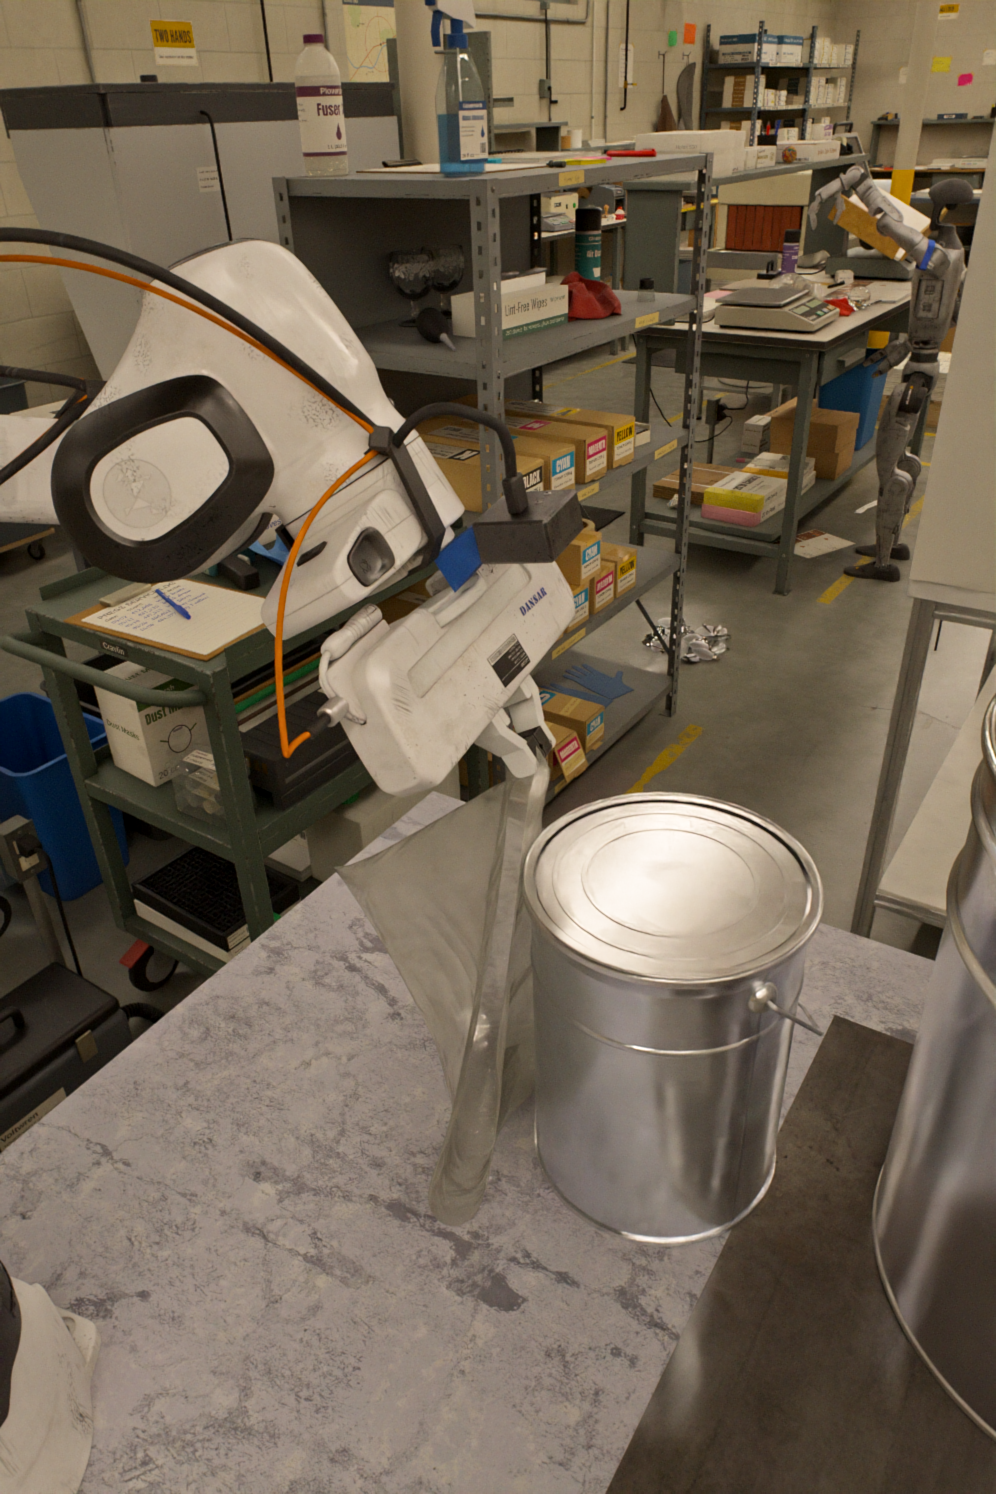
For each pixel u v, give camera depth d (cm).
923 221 449.2
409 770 52.9
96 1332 64.3
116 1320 65.8
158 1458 58.9
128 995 219.1
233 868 213.1
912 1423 59.3
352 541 51.1
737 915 60.7
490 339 188.0
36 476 61.7
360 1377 62.4
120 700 184.8
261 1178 74.2
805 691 322.6
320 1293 66.9
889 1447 58.3
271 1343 64.3
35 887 200.8
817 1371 61.8
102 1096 80.9
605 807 70.3
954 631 355.4
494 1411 60.5
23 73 438.5
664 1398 60.8
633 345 789.1
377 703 51.9
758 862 64.8
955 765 243.0
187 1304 66.5
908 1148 61.7
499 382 193.4
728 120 960.5
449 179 180.2
